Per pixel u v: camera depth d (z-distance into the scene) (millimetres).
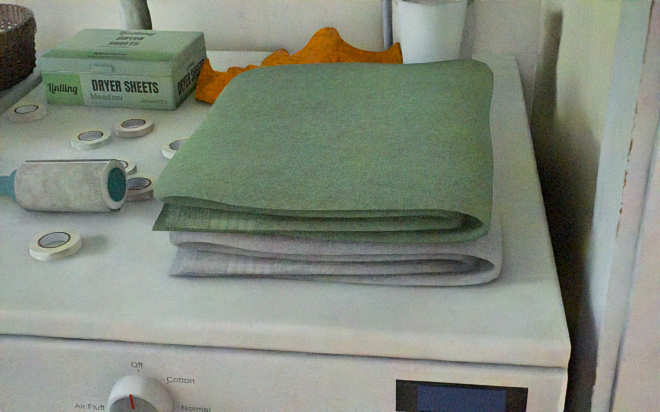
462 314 675
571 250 931
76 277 745
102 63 1077
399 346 659
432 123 786
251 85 909
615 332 653
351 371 677
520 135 980
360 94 870
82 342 708
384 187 690
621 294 636
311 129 801
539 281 713
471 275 712
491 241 707
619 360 659
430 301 693
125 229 818
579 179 894
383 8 1295
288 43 1413
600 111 788
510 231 788
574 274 905
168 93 1077
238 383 700
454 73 885
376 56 1215
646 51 546
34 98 1147
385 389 681
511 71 1172
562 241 1002
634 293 623
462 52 1140
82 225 828
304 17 1387
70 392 733
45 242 797
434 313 678
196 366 698
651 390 663
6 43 1131
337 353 673
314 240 716
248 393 704
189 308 697
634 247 616
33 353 716
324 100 862
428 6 1008
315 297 704
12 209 863
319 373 683
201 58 1166
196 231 720
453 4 1011
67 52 1108
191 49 1128
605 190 657
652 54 546
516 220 805
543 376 654
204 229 720
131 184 897
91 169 807
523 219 807
